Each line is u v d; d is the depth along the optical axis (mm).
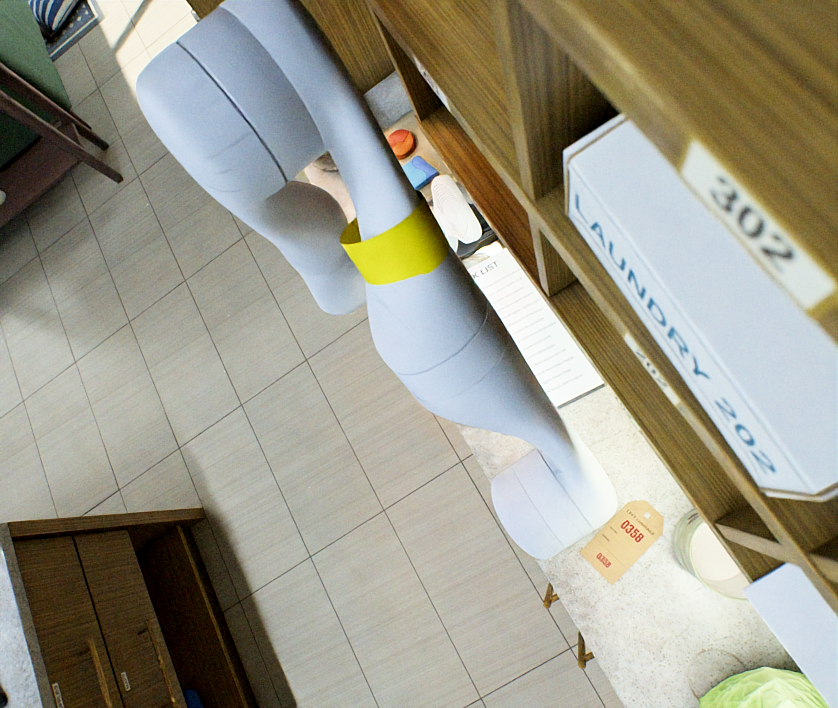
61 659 1251
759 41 111
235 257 2186
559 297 436
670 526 750
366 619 1737
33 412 2326
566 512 479
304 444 1927
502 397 402
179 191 2347
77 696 1235
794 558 236
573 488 477
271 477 1937
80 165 2560
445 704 1617
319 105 293
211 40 272
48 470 2236
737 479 243
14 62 2168
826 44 107
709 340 199
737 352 195
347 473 1857
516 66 194
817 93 106
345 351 1956
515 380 406
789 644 344
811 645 341
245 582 1882
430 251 345
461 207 647
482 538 1685
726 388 202
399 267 347
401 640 1692
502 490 504
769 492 220
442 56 325
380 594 1740
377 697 1678
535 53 193
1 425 2364
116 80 2611
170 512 1823
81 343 2327
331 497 1856
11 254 2570
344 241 385
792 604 348
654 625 731
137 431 2147
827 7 109
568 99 226
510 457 832
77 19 2785
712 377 212
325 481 1875
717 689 632
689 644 715
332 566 1805
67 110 2406
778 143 106
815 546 222
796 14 110
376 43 975
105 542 1546
